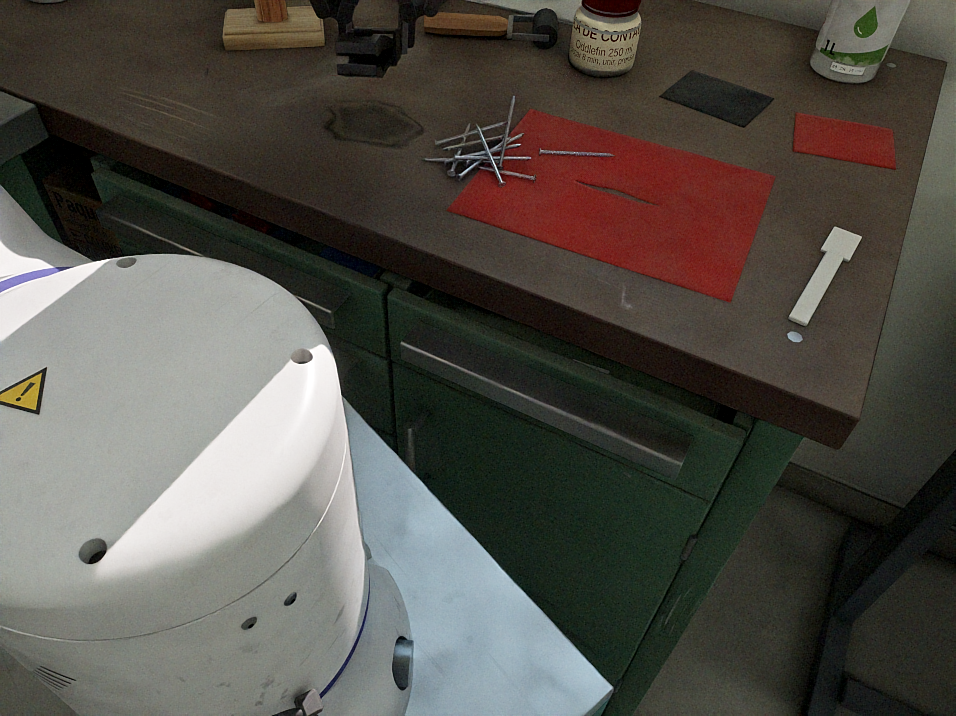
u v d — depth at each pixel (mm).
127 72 830
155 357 275
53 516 231
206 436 253
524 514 879
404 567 528
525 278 625
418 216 676
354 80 834
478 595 516
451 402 800
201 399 263
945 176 1018
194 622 251
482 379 687
